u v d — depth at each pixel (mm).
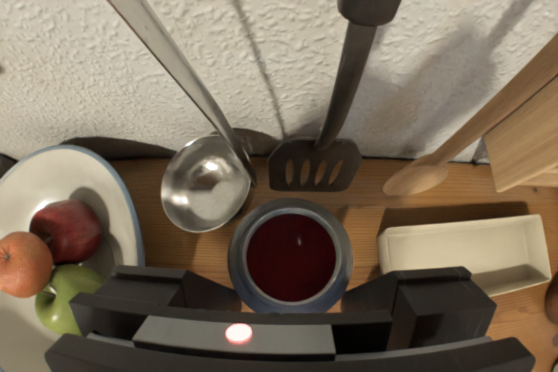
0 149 256
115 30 131
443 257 276
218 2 122
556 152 154
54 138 248
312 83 192
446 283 70
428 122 236
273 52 162
